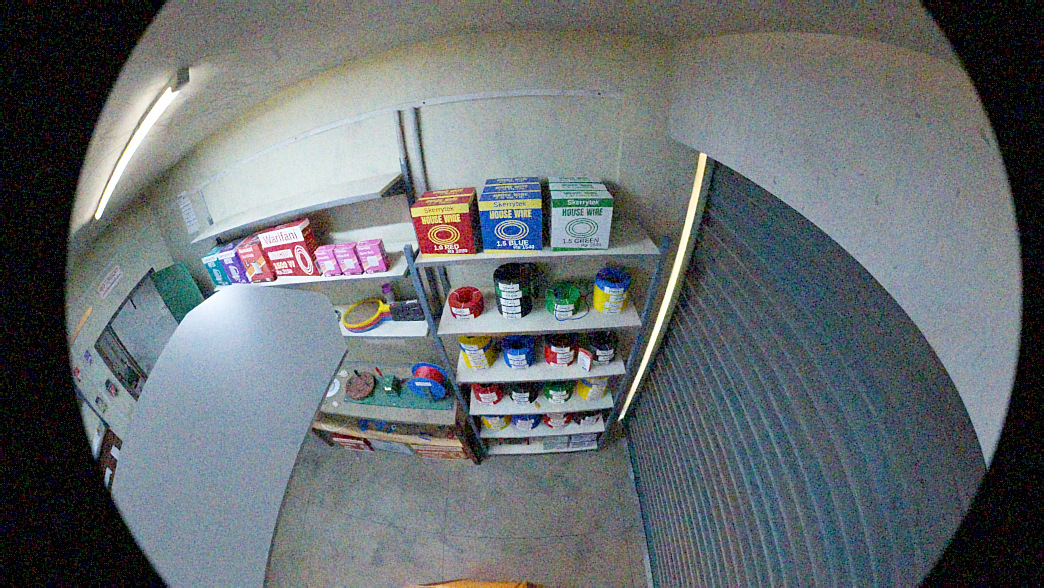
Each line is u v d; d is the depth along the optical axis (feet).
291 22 0.703
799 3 0.506
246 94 1.516
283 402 0.227
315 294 0.365
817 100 0.963
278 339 0.287
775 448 2.118
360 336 4.106
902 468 0.620
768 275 2.490
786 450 1.979
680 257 4.570
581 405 5.450
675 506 4.140
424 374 4.936
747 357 2.809
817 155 1.119
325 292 4.481
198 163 2.346
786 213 2.128
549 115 3.066
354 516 5.100
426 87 2.707
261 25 0.535
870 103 0.593
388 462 6.541
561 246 3.196
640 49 2.450
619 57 2.600
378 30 1.508
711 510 2.991
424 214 2.840
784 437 2.051
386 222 3.784
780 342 2.297
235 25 0.370
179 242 3.131
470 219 2.925
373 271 3.466
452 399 5.304
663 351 5.315
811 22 0.615
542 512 5.795
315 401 0.242
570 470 6.679
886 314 1.070
